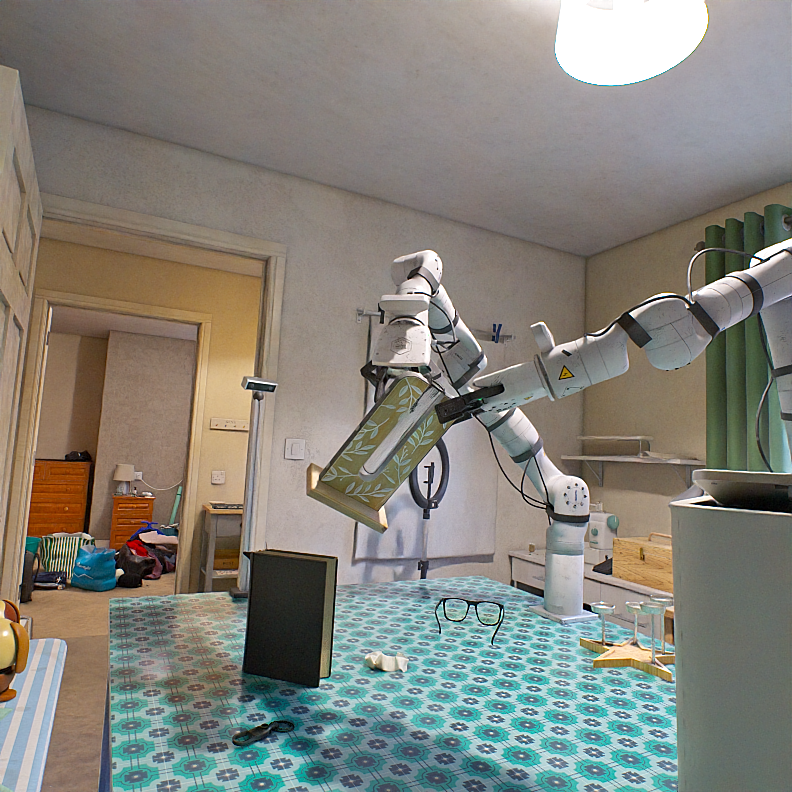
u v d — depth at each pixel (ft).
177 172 7.361
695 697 1.299
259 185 7.866
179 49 5.559
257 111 6.560
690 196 8.053
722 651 1.272
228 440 12.528
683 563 1.358
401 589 5.112
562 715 2.717
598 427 10.073
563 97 6.012
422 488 8.582
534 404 9.906
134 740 2.274
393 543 8.264
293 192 8.093
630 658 3.422
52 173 6.683
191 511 12.007
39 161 6.627
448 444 8.868
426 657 3.421
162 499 20.752
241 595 4.533
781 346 2.940
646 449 9.124
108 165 6.978
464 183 8.064
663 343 2.487
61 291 11.199
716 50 5.177
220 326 12.614
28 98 6.475
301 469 7.874
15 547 10.502
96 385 21.900
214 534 11.232
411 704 2.761
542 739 2.471
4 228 4.364
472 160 7.420
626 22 4.287
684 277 8.787
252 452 4.718
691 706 1.306
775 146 6.665
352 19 5.065
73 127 6.820
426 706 2.747
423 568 7.051
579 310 10.571
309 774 2.111
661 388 8.979
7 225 4.473
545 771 2.212
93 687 8.739
